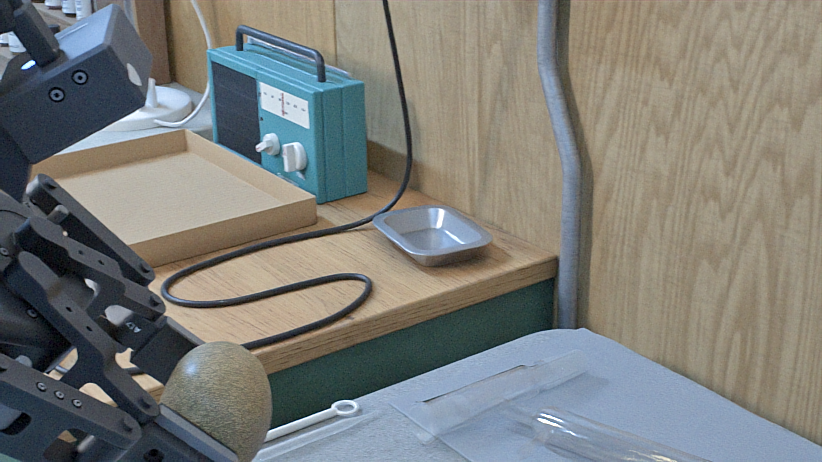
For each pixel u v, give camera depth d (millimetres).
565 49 1066
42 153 361
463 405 923
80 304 410
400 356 1063
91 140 1505
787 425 958
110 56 350
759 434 878
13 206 423
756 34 892
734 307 974
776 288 934
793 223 905
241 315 1027
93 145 1486
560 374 966
